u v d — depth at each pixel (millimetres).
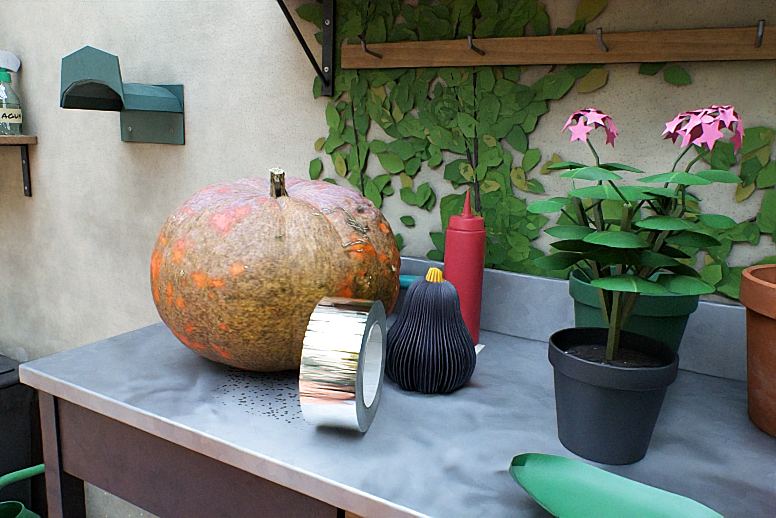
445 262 795
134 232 1254
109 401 617
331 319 532
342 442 547
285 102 1012
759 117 688
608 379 496
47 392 672
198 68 1096
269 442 542
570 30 768
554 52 772
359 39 925
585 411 519
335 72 949
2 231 1499
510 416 610
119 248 1286
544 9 785
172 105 1111
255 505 561
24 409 1419
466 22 835
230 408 605
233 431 559
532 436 571
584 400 517
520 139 823
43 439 719
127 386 647
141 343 775
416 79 883
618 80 755
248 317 605
